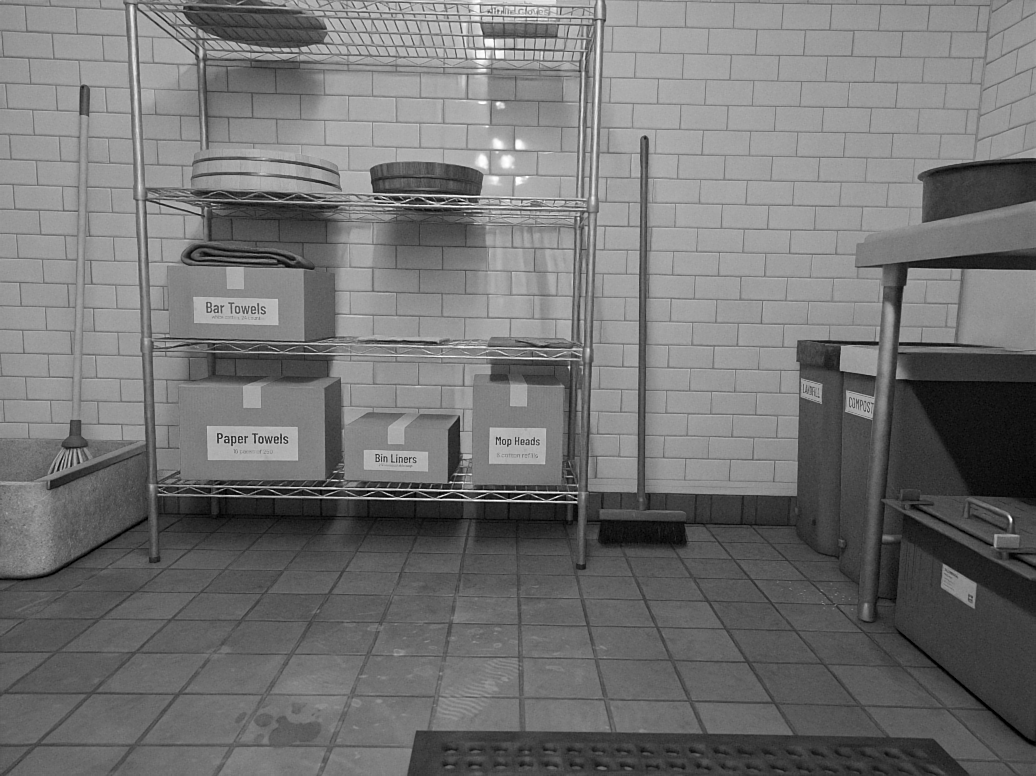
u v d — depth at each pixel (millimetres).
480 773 1166
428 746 1237
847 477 2075
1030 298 2154
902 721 1368
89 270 2445
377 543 2280
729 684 1480
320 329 2210
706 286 2466
